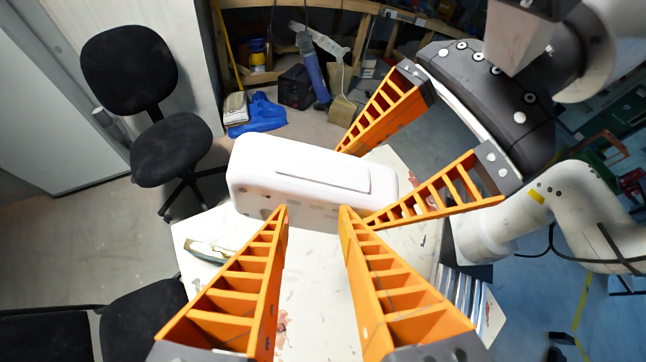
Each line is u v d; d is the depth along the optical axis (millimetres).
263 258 76
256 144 126
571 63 50
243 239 368
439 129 1910
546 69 56
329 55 1821
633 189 2480
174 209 1069
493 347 811
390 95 141
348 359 271
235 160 120
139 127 999
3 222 689
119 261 820
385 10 1362
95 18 457
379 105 143
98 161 881
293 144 133
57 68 463
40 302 562
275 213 112
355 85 2087
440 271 343
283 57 2301
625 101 2415
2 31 262
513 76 65
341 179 129
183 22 665
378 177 141
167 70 715
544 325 881
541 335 840
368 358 52
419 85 111
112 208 973
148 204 1048
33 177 676
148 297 439
